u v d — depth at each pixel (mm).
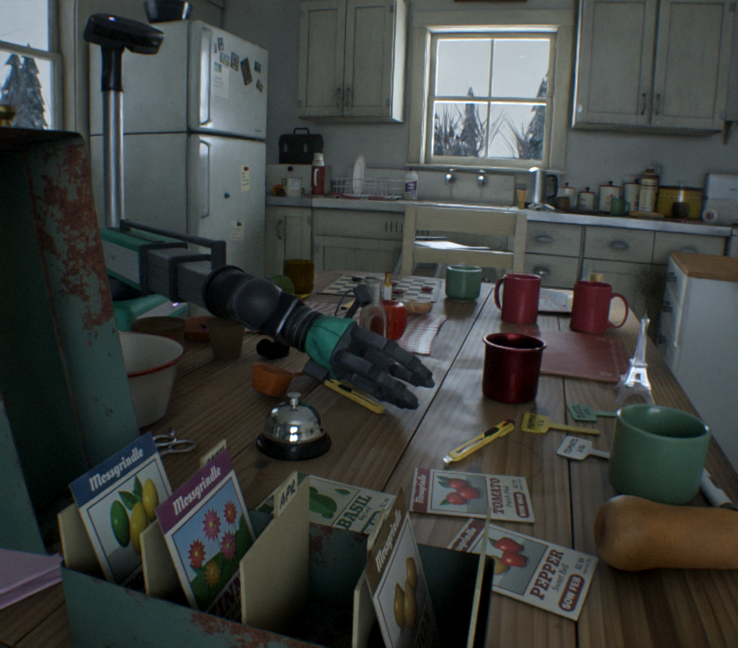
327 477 570
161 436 634
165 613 298
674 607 386
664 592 402
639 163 3257
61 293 406
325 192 3767
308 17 3393
